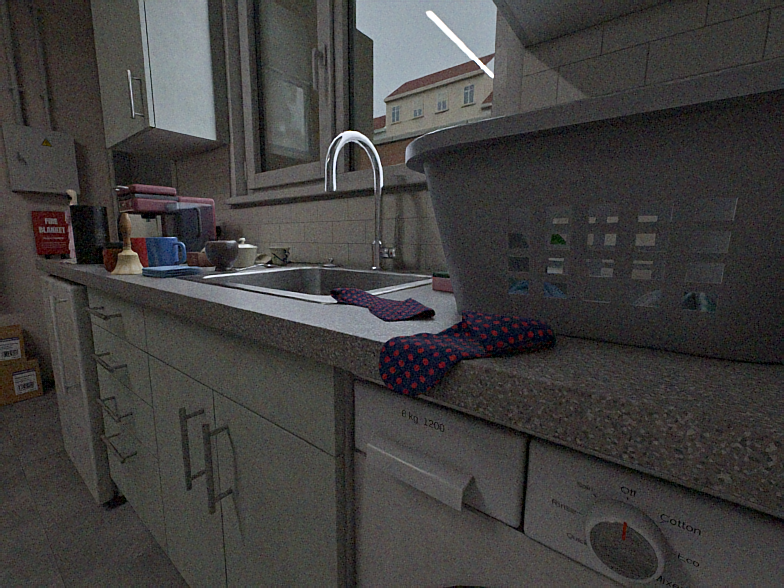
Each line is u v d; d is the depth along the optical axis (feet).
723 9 1.890
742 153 0.769
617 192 0.922
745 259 0.818
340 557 1.569
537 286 1.119
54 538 3.858
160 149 5.445
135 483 3.476
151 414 2.920
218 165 5.338
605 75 2.243
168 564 3.551
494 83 2.874
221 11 4.844
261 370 1.762
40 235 7.635
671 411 0.646
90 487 4.300
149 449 3.064
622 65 2.184
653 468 0.673
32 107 7.456
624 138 0.879
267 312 1.483
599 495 0.927
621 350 0.984
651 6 2.072
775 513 0.729
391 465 1.270
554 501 1.002
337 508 1.520
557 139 0.964
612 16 2.165
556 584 1.040
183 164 6.059
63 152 7.670
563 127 0.902
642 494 0.866
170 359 2.512
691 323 0.915
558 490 0.992
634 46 2.138
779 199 0.758
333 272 3.493
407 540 1.395
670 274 0.909
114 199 8.518
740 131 0.761
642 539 0.819
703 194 0.826
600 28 2.232
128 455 3.270
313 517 1.626
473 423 1.140
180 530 2.801
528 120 0.942
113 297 3.214
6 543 3.796
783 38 1.773
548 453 0.997
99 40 5.058
